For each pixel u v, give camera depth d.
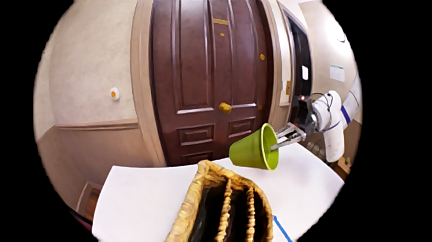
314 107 0.164
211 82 0.620
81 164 0.489
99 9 0.198
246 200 0.200
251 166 0.188
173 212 0.242
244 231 0.098
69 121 0.370
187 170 0.472
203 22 0.484
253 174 0.398
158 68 0.523
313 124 0.154
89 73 0.361
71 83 0.315
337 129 0.086
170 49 0.503
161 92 0.568
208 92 0.636
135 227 0.129
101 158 0.533
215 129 0.718
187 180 0.409
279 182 0.298
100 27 0.279
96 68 0.370
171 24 0.448
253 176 0.386
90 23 0.222
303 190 0.175
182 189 0.358
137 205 0.238
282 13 0.439
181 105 0.625
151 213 0.219
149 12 0.344
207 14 0.471
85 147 0.470
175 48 0.515
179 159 0.739
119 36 0.355
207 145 0.748
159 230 0.150
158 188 0.351
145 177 0.402
